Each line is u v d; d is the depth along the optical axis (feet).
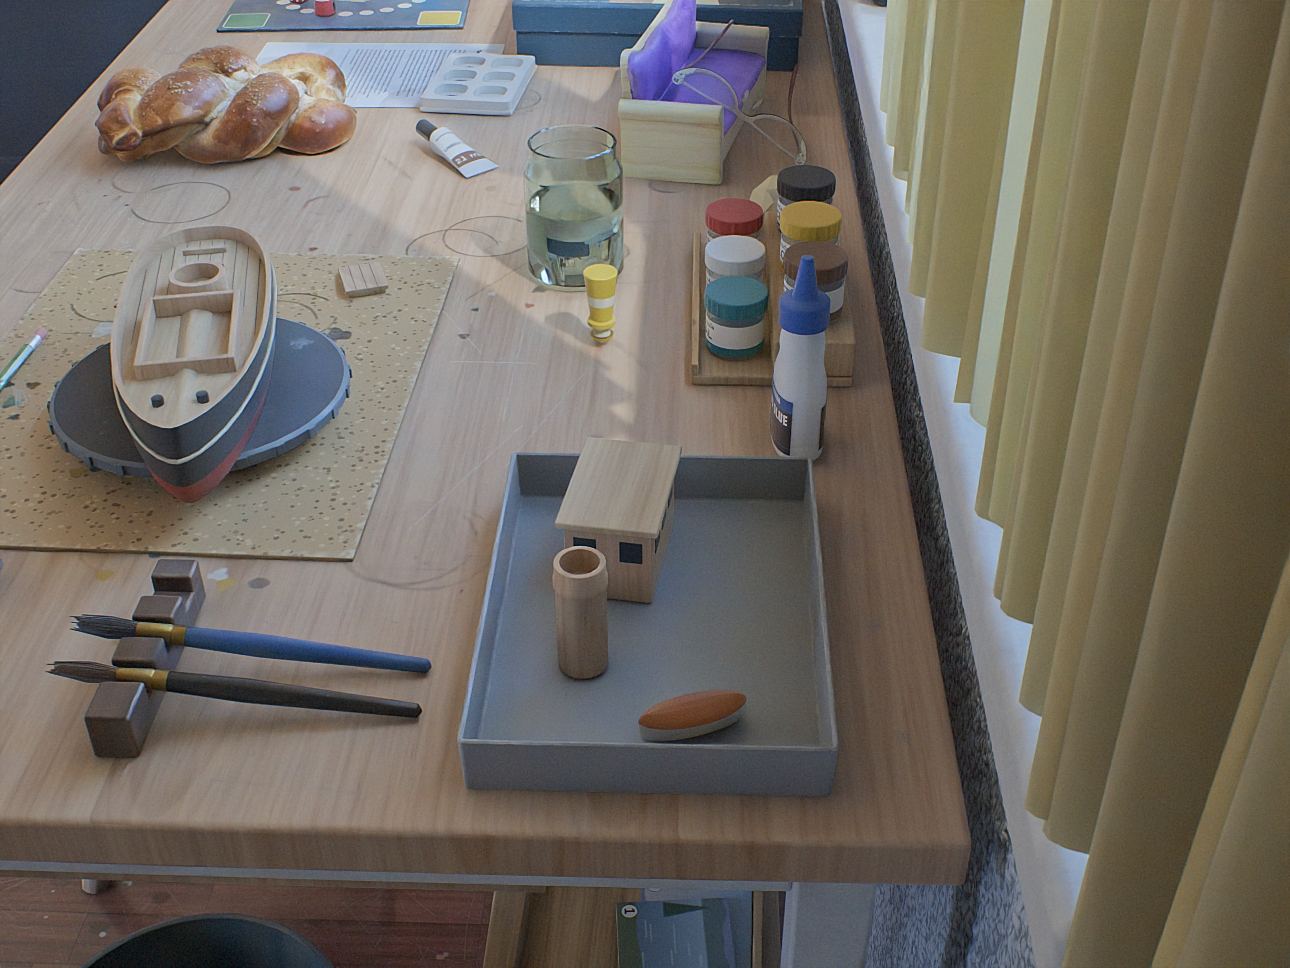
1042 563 1.228
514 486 2.798
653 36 4.060
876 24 2.815
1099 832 0.890
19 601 2.633
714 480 2.839
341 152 4.207
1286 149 0.635
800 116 4.419
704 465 2.821
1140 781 0.854
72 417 2.945
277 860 2.256
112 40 8.062
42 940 5.029
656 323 3.426
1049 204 1.175
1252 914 0.741
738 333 3.193
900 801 2.260
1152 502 0.885
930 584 3.038
